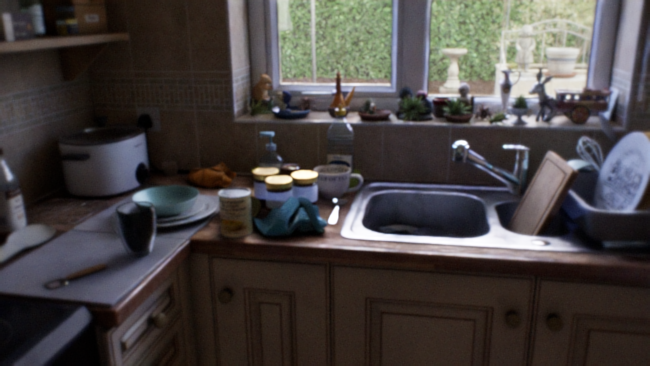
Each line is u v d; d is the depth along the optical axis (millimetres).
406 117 1852
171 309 1389
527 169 1703
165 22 1882
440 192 1776
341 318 1449
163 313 1355
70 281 1191
